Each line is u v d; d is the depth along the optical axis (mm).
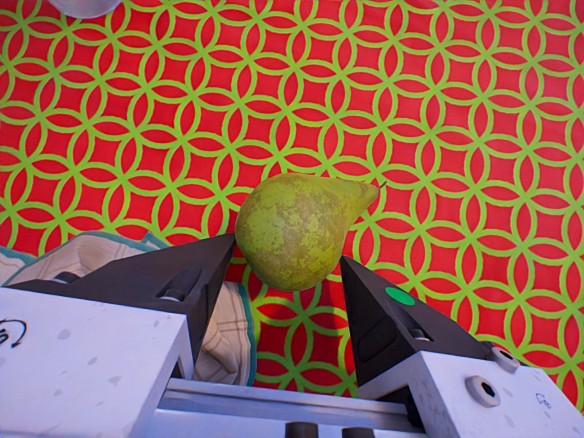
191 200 136
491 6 152
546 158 140
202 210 136
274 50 148
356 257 133
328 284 131
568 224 135
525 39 149
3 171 138
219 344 120
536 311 130
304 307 130
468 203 137
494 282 132
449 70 146
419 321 69
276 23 150
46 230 134
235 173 138
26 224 135
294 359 127
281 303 130
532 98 144
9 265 131
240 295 126
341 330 128
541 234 135
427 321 70
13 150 140
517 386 52
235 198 137
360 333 82
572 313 130
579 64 147
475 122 142
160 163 139
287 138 141
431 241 134
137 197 137
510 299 131
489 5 152
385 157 140
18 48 147
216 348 120
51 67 146
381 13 151
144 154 140
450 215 136
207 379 108
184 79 145
